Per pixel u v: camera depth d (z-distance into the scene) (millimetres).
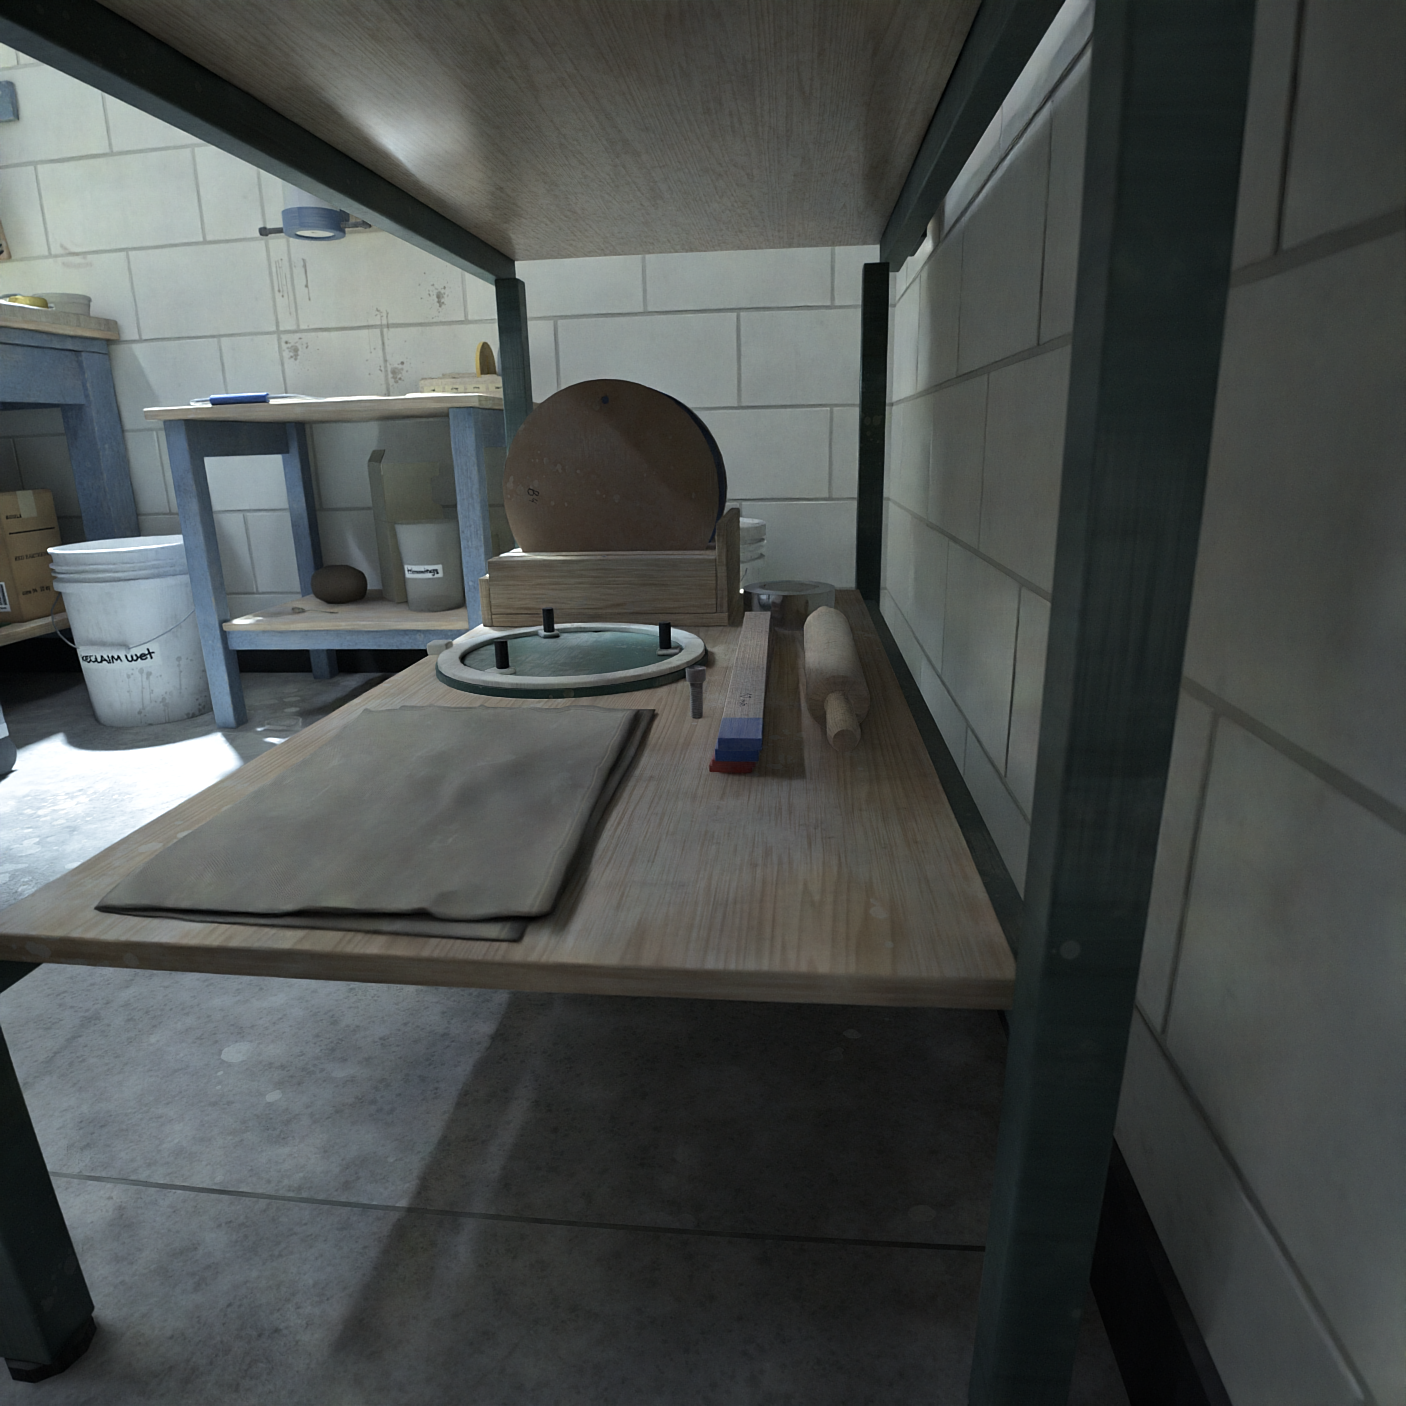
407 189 1029
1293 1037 354
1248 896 394
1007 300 856
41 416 2090
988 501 945
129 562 1697
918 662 1477
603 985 428
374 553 2106
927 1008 848
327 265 1926
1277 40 362
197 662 1836
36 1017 853
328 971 443
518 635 1112
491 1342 532
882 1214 619
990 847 576
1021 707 804
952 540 1178
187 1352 524
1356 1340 304
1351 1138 314
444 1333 538
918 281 1482
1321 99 332
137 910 478
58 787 1465
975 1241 595
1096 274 296
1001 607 884
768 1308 552
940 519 1259
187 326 1994
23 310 1741
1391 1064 293
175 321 1993
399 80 718
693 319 1885
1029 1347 418
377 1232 612
